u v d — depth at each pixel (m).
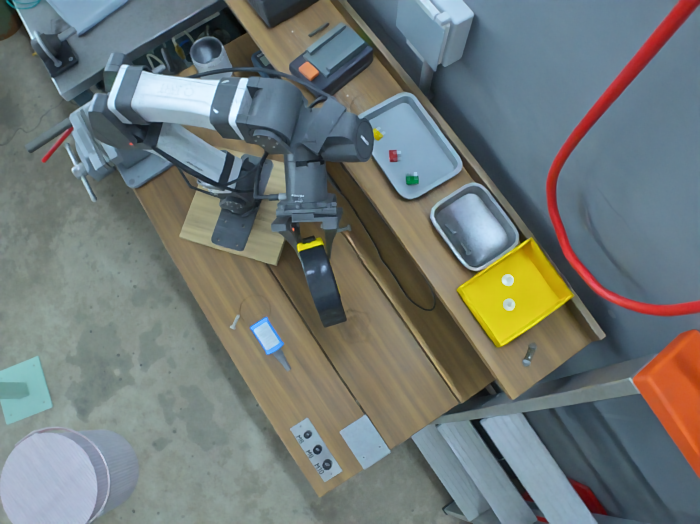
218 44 1.094
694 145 0.421
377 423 0.978
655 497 0.959
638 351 0.716
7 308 1.852
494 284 0.754
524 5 0.513
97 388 1.783
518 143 0.696
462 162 0.789
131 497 1.700
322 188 0.713
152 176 1.083
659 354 0.560
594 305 0.763
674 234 0.511
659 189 0.494
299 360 1.006
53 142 1.997
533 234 0.817
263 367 1.004
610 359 0.814
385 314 1.023
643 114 0.456
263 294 1.035
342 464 0.962
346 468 0.960
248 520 1.680
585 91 0.511
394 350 1.007
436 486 1.695
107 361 1.804
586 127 0.473
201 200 1.064
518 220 0.747
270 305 1.030
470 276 0.761
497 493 1.171
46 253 1.895
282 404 0.988
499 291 0.751
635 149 0.494
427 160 0.798
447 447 1.442
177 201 1.081
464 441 1.197
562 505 0.917
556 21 0.486
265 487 1.704
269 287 1.038
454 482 1.425
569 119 0.563
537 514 1.157
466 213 0.775
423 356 1.004
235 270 1.046
